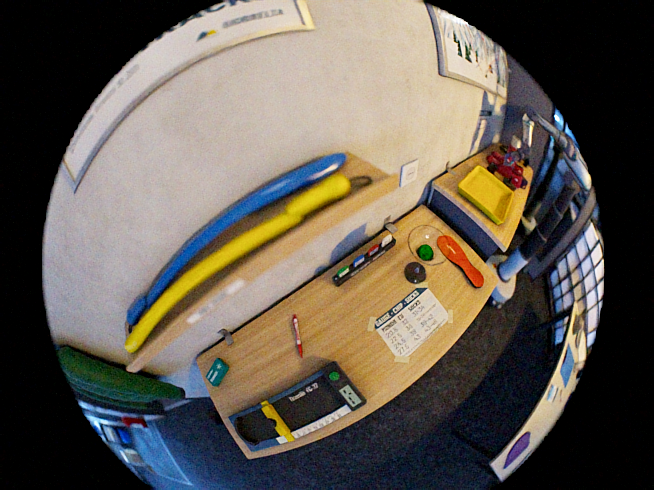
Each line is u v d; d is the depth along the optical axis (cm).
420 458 70.8
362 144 35.8
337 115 27.5
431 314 50.1
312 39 12.3
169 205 22.5
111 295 20.8
